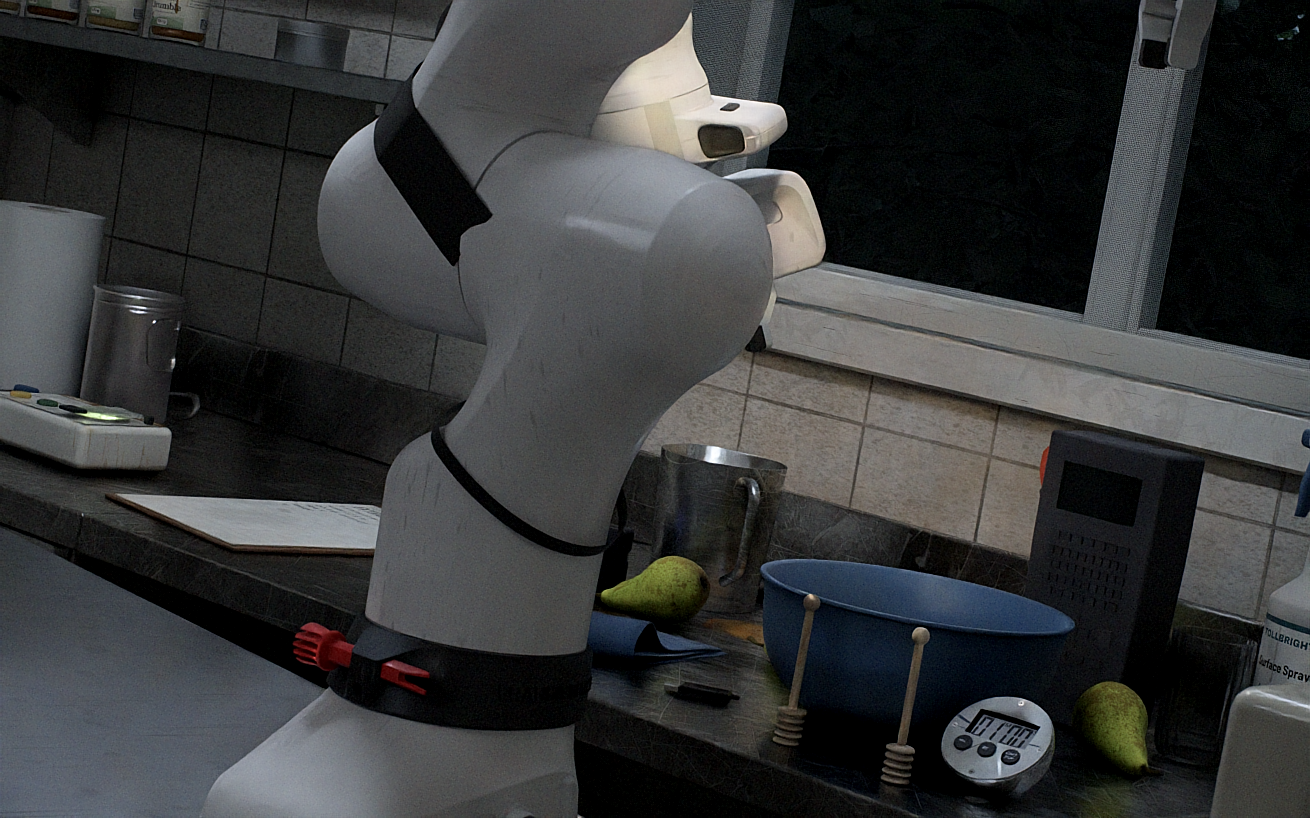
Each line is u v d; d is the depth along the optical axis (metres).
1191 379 2.429
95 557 2.468
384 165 1.353
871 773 1.969
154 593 2.606
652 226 1.265
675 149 1.869
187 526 2.479
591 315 1.279
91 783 1.514
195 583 2.374
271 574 2.340
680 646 2.281
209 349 3.314
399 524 1.345
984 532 2.595
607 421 1.312
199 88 3.374
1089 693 2.146
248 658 1.888
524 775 1.337
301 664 2.759
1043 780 2.041
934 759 2.050
